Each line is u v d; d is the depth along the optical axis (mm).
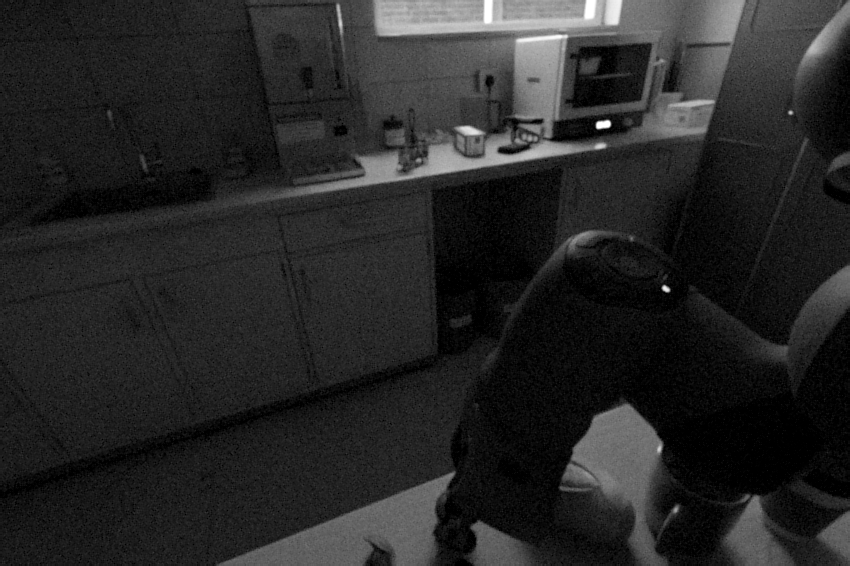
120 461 1413
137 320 1182
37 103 1310
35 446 1239
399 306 1498
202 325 1259
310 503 1240
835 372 159
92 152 1417
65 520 1236
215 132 1522
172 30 1349
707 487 426
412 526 442
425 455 1366
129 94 1383
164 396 1320
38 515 1255
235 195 1188
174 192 1430
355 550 424
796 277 1345
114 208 1386
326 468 1343
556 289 230
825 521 375
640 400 282
